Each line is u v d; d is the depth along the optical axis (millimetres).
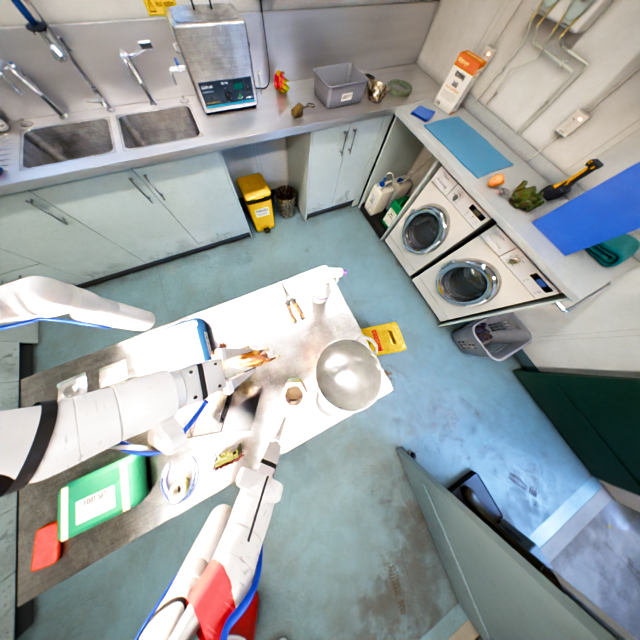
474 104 1262
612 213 756
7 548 974
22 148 901
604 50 826
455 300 1448
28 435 126
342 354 638
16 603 958
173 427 203
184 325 615
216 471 541
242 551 223
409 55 1429
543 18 877
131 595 1037
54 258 1237
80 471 520
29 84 853
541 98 1021
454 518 907
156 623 289
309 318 716
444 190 1237
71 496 468
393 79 1380
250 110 1131
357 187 1874
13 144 906
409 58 1447
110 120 1012
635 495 1234
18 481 121
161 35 919
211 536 426
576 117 936
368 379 546
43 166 872
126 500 472
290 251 1869
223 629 175
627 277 993
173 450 189
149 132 1136
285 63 1187
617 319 1075
